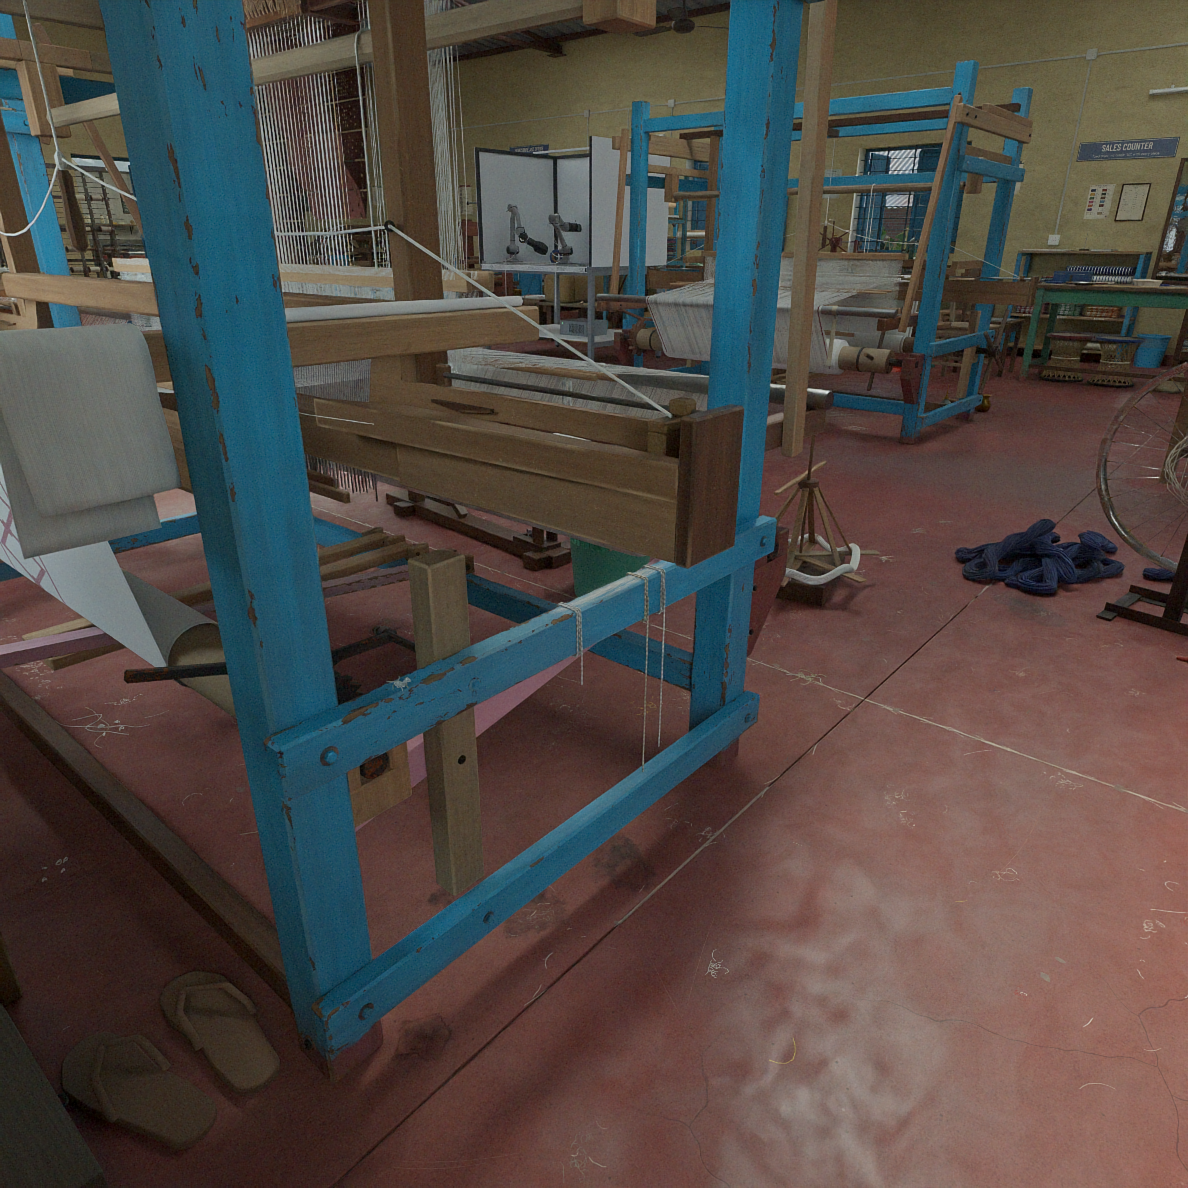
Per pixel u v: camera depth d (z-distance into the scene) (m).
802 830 1.594
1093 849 1.549
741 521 1.559
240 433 0.774
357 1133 1.047
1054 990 1.255
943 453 4.490
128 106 0.691
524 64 11.584
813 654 2.279
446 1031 1.183
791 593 2.603
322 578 2.111
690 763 1.581
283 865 0.980
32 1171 0.858
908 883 1.463
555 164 8.306
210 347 0.733
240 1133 1.046
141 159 0.703
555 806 1.657
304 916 0.992
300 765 0.883
